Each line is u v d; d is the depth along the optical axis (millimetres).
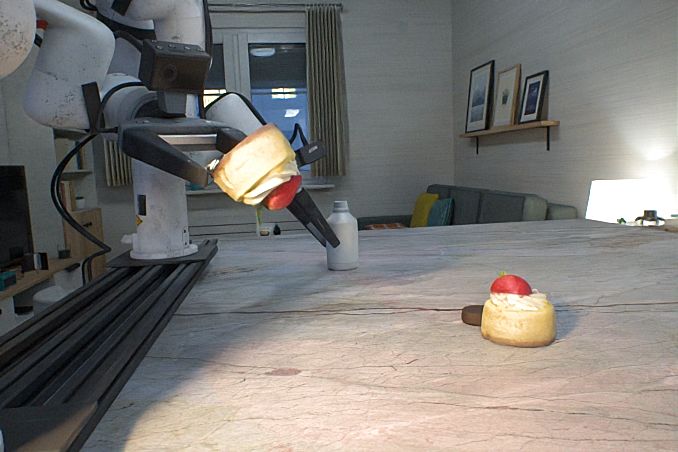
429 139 4625
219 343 594
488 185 3954
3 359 502
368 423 398
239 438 384
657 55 2188
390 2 4442
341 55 4440
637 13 2290
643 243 1129
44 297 1685
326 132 4320
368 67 4481
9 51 322
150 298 691
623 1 2374
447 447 361
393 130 4573
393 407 423
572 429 378
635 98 2332
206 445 376
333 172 4426
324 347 567
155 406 441
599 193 2188
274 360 535
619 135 2451
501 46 3611
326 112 4279
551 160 3053
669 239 1166
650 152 2259
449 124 4634
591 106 2650
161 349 581
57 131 3869
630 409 404
